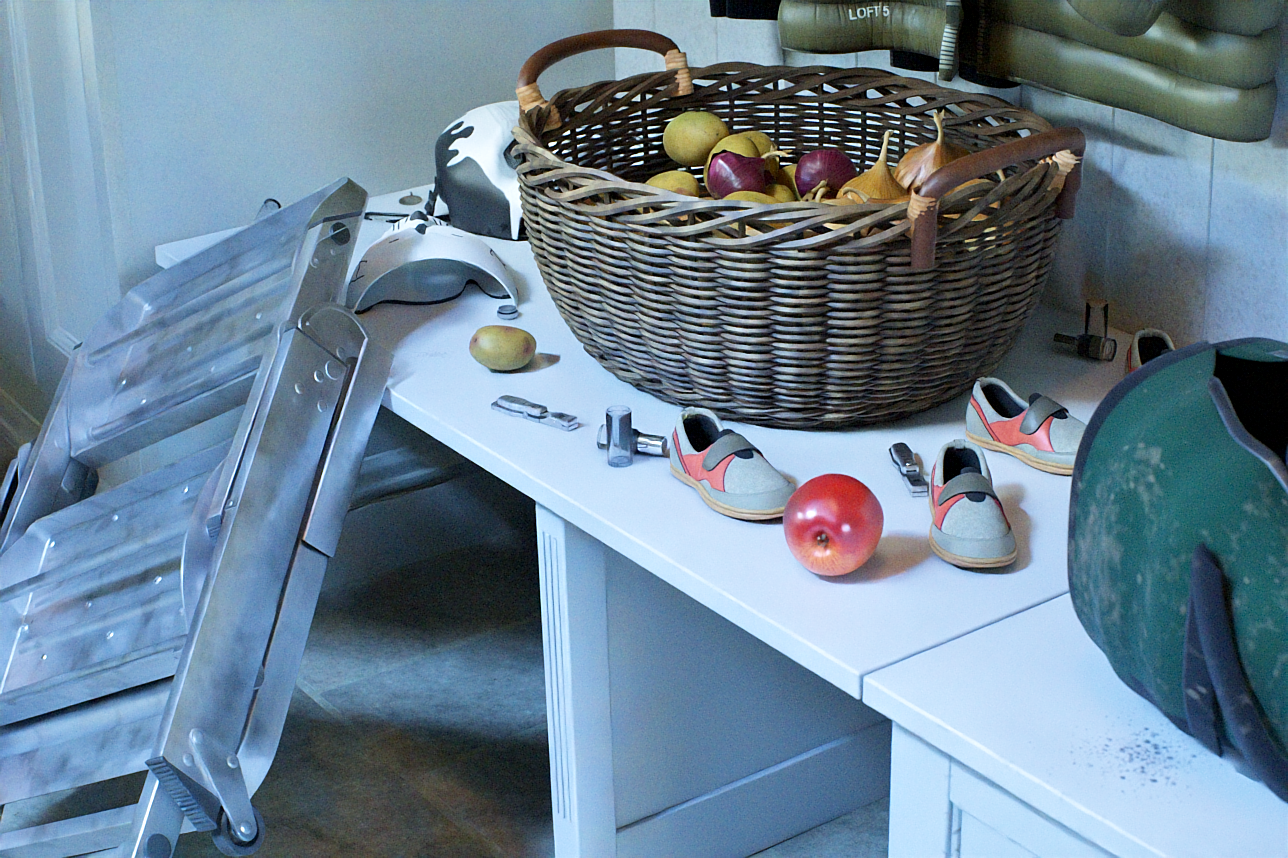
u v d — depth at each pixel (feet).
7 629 7.045
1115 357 6.712
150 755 5.709
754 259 5.855
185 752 5.731
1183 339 6.707
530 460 6.105
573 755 6.430
